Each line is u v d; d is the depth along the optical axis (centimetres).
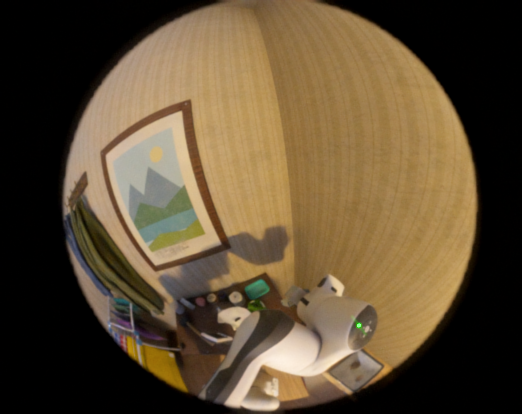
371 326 5.8
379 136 15.3
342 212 32.4
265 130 42.0
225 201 44.8
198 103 27.2
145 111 17.5
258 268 66.3
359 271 29.2
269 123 41.5
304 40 11.2
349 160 25.0
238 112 35.0
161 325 44.0
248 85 31.5
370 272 24.8
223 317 36.9
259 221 55.0
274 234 62.0
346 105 18.4
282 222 61.6
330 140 27.7
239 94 32.0
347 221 31.3
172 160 29.9
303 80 23.7
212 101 29.2
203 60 18.0
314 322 12.2
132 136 17.8
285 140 45.9
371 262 24.5
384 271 20.0
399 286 14.0
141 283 28.4
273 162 48.3
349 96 16.2
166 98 20.0
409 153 10.5
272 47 21.0
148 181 27.2
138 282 26.6
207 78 23.7
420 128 5.9
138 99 12.6
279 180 52.5
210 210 41.0
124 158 18.5
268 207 54.6
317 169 36.5
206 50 15.1
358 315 7.5
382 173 17.9
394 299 14.3
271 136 43.9
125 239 25.3
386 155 15.6
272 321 10.4
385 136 14.1
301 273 74.5
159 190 30.4
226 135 36.6
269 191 52.1
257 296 53.0
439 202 5.8
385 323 13.6
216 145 36.3
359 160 22.4
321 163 34.1
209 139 34.4
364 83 11.0
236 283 63.1
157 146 25.3
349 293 34.2
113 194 18.2
